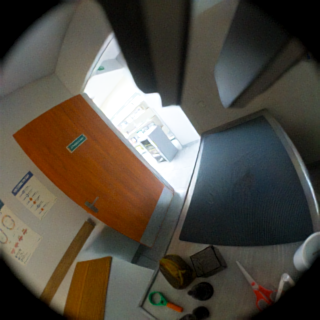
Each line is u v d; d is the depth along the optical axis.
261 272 0.182
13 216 0.578
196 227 0.452
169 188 2.035
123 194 1.383
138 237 1.329
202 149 0.867
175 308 0.213
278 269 0.154
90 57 0.876
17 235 0.542
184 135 2.842
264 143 0.504
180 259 0.356
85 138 1.215
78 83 1.154
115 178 1.369
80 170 1.100
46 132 0.907
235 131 0.749
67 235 0.915
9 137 0.687
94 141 1.292
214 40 0.530
